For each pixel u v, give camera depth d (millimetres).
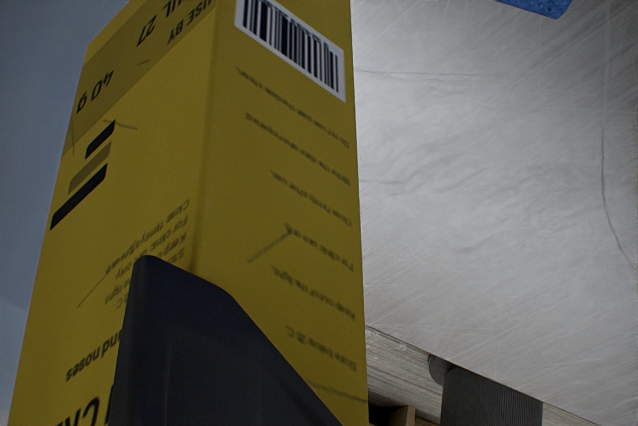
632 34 326
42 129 290
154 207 141
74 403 132
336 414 128
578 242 428
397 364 2574
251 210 138
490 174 398
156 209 141
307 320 134
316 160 156
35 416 139
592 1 317
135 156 155
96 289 143
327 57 175
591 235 423
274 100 157
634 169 383
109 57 189
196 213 131
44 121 291
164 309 114
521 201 410
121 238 145
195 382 108
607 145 374
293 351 129
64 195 171
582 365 518
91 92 187
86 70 196
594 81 347
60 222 167
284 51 166
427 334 511
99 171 164
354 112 171
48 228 170
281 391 116
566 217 415
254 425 109
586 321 481
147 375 103
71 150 180
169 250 132
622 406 553
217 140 141
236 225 135
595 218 412
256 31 163
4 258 267
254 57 159
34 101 293
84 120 182
